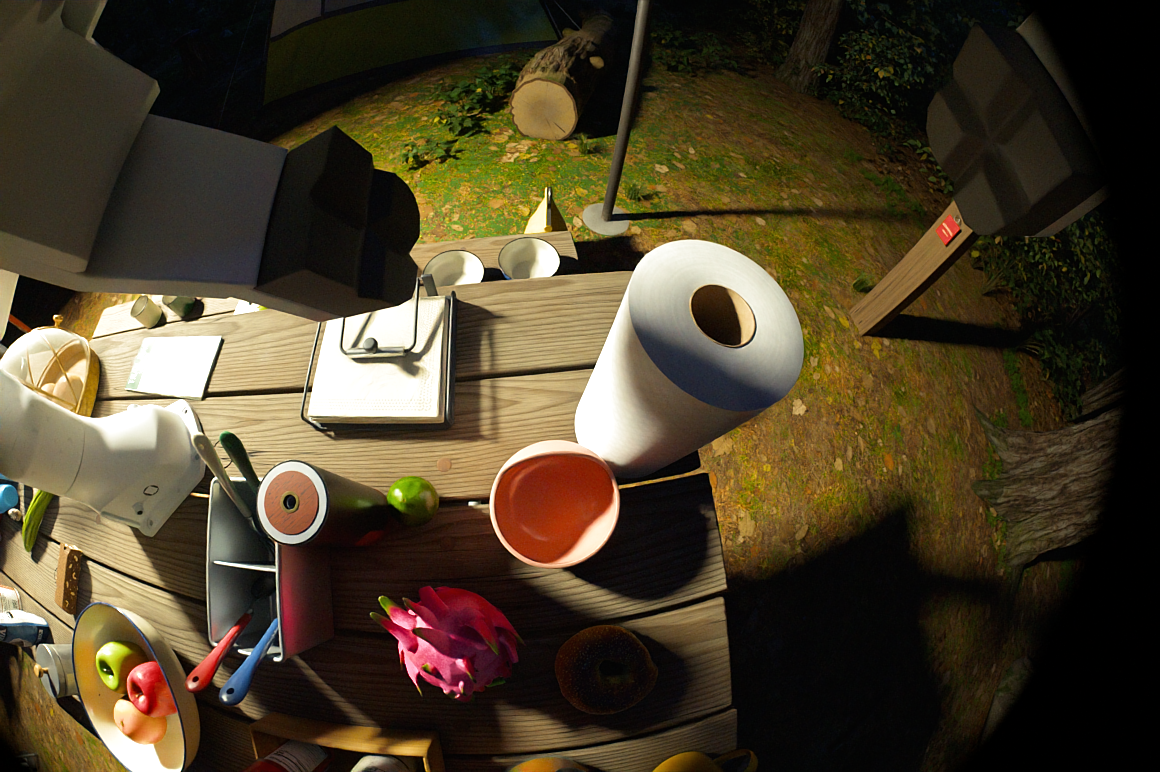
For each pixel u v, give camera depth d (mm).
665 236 1533
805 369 1175
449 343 433
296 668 276
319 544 236
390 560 342
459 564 338
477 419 415
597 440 329
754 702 636
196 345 485
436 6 2483
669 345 192
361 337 447
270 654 213
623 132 1183
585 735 236
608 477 325
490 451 397
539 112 1809
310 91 2655
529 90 1704
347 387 415
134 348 500
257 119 2581
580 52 1911
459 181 1786
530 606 313
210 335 498
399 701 263
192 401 442
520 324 473
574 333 462
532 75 1681
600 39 2105
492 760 227
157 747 166
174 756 165
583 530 336
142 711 167
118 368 480
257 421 424
